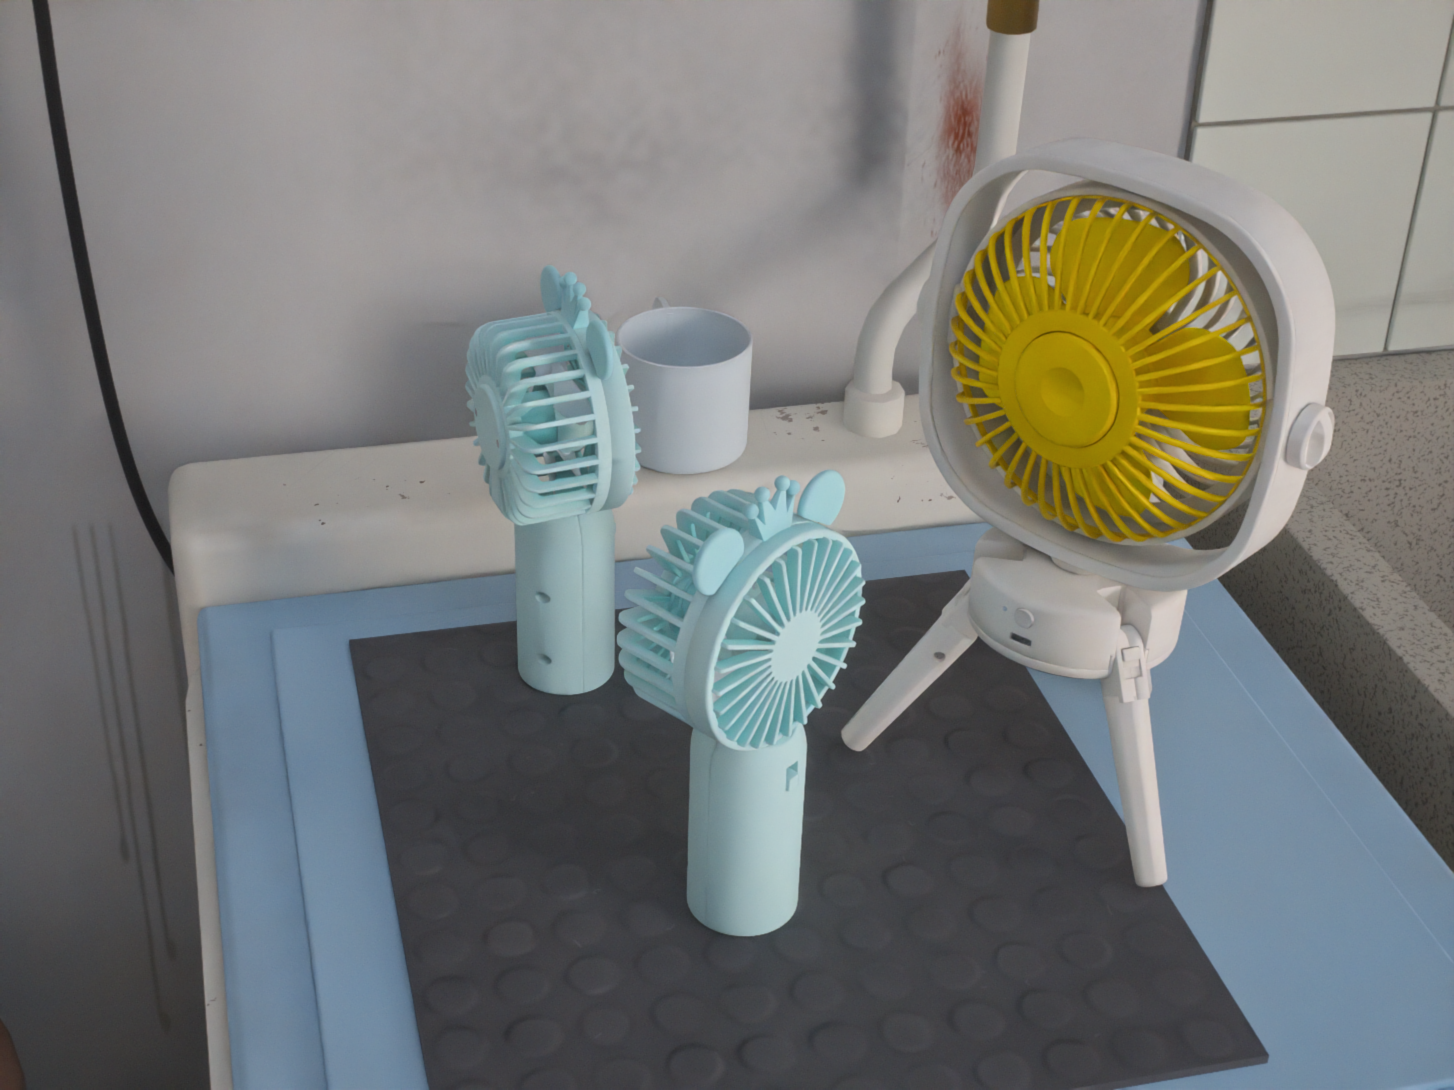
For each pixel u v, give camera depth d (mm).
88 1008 1302
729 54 1084
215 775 904
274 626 996
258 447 1134
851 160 1131
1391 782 1035
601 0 1053
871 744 920
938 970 804
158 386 1102
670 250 1132
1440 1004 802
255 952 814
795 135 1116
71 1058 1319
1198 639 1001
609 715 932
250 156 1051
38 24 967
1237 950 823
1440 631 1030
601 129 1088
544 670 937
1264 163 1184
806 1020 780
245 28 1018
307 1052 771
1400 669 1013
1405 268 1244
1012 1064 764
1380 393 1246
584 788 889
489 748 910
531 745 912
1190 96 1160
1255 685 978
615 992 789
